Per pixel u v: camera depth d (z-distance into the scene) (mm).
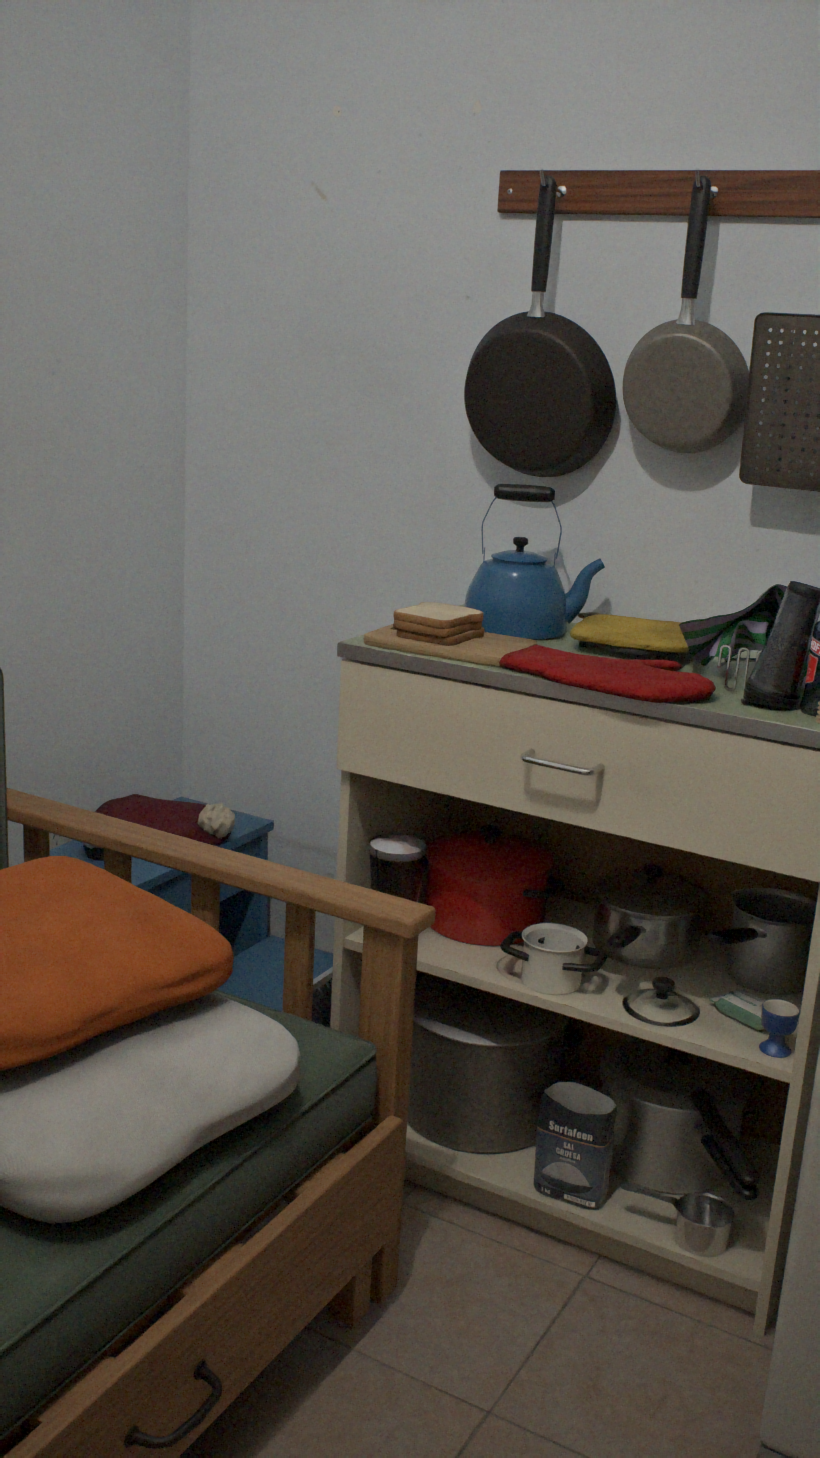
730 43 1881
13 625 2198
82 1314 1310
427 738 1919
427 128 2126
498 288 2125
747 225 1922
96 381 2259
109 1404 1327
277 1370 1769
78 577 2307
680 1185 2043
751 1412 1743
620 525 2110
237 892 2410
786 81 1857
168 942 1574
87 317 2214
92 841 1962
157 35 2233
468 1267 1986
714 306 1969
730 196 1910
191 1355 1443
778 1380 1547
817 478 1882
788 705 1713
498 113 2065
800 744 1654
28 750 2279
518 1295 1934
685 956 2059
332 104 2197
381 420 2276
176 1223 1425
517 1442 1675
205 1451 1635
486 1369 1791
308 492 2377
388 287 2218
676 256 1980
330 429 2329
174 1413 1435
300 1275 1625
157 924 1598
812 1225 1486
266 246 2314
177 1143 1421
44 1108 1390
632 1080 2058
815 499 1957
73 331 2193
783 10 1839
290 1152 1606
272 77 2240
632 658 1955
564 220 2050
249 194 2309
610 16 1953
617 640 1933
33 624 2236
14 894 1627
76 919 1576
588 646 2015
